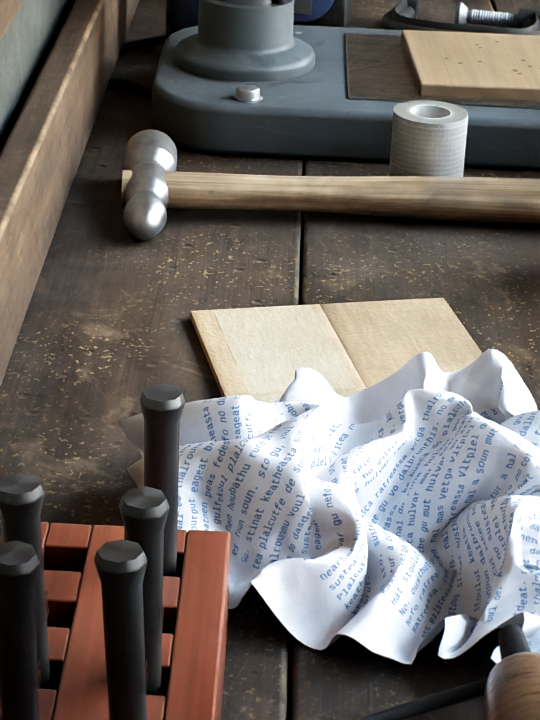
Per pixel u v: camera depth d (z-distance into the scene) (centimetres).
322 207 97.1
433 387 72.4
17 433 75.1
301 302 89.4
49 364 81.0
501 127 105.1
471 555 64.5
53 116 91.3
